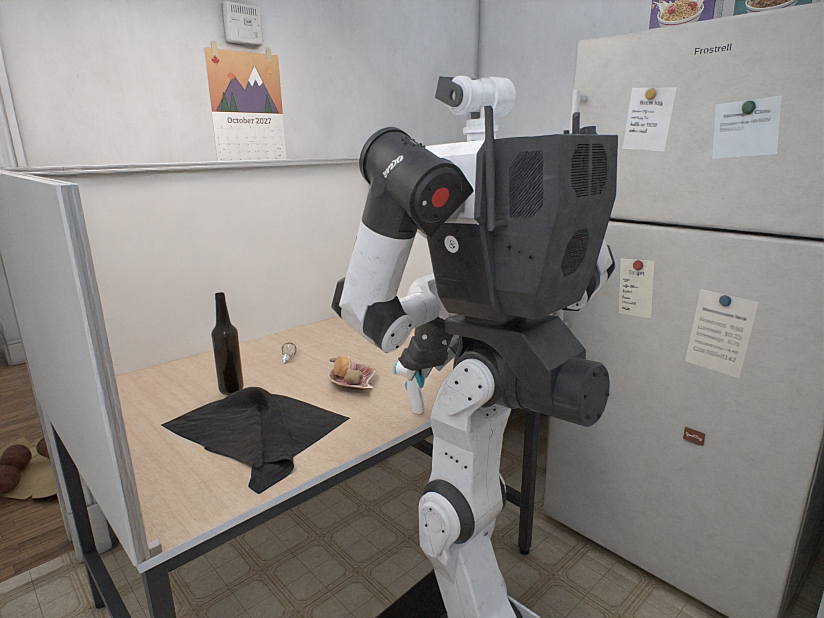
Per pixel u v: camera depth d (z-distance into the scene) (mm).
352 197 2060
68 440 1152
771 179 1258
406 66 2403
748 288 1342
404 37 2362
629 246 1547
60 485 1776
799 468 1344
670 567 1668
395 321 896
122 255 1541
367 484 2265
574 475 1868
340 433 1267
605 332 1662
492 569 1222
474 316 949
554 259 825
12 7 1447
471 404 988
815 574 1771
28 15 1473
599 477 1793
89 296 745
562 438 1872
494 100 921
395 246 813
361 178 2071
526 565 1822
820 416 1286
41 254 888
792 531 1387
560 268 853
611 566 1813
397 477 2310
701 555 1584
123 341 1592
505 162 812
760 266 1313
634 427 1658
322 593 1717
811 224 1220
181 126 1805
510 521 2034
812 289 1244
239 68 1895
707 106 1324
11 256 1200
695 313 1450
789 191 1237
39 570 1823
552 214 776
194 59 1788
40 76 1519
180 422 1323
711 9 1501
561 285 881
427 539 1154
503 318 907
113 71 1637
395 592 1718
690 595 1641
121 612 1396
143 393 1483
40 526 2034
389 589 1729
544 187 776
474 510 1109
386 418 1334
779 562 1426
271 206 1833
